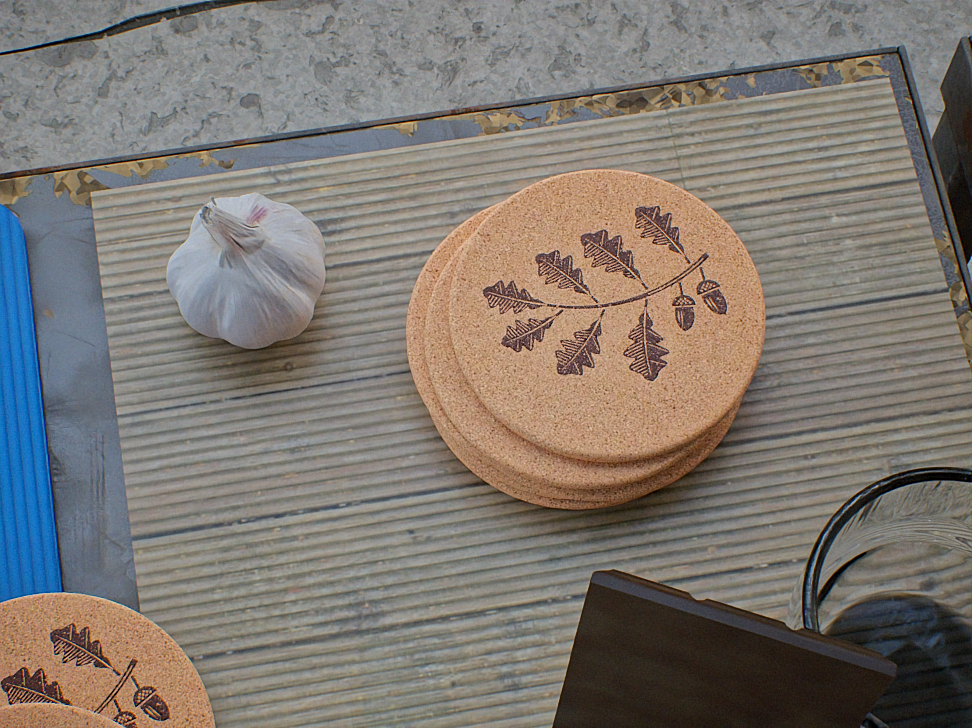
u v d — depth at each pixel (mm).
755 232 744
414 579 694
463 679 682
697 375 691
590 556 699
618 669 569
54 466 707
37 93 1785
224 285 689
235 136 1774
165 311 728
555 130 758
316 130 759
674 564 698
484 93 1795
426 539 700
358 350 724
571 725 630
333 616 689
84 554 696
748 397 721
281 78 1796
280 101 1787
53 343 724
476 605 692
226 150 753
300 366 721
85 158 1763
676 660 547
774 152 756
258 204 703
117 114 1779
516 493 702
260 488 705
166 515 700
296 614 689
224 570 694
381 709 678
